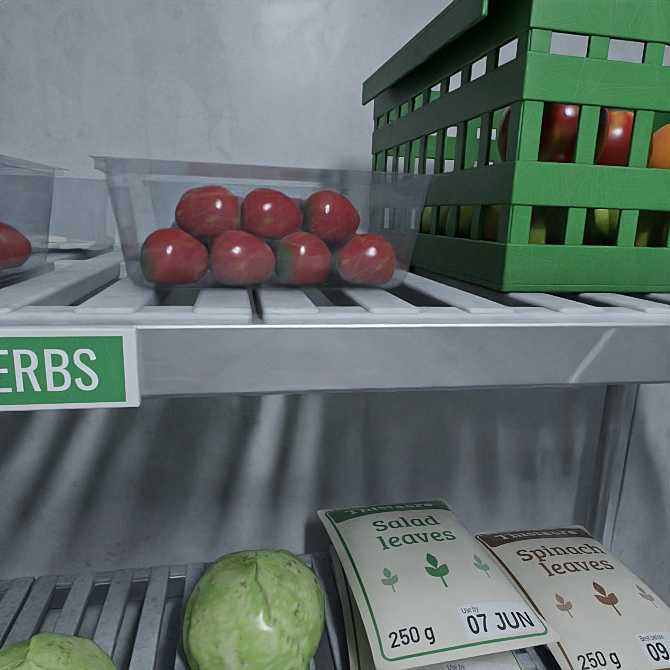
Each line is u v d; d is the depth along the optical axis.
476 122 0.579
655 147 0.528
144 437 0.733
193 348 0.227
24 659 0.429
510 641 0.508
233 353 0.230
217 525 0.783
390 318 0.241
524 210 0.297
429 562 0.580
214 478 0.765
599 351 0.264
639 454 0.896
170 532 0.771
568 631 0.581
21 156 0.629
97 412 0.713
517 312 0.255
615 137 0.404
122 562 0.768
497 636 0.511
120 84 0.632
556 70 0.282
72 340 0.211
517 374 0.258
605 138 0.344
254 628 0.502
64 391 0.215
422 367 0.248
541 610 0.614
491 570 0.582
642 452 0.896
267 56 0.654
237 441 0.759
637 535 0.935
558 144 0.336
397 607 0.527
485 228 0.352
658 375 0.274
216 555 0.793
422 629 0.507
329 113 0.682
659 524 0.939
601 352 0.264
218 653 0.503
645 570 0.957
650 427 0.887
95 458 0.727
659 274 0.323
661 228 0.333
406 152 0.462
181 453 0.748
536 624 0.528
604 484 0.817
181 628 0.625
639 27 0.286
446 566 0.575
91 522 0.746
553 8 0.275
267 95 0.664
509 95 0.295
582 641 0.569
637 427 0.883
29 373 0.211
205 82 0.648
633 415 0.878
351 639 0.572
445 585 0.551
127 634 0.796
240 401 0.747
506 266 0.302
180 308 0.234
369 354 0.242
